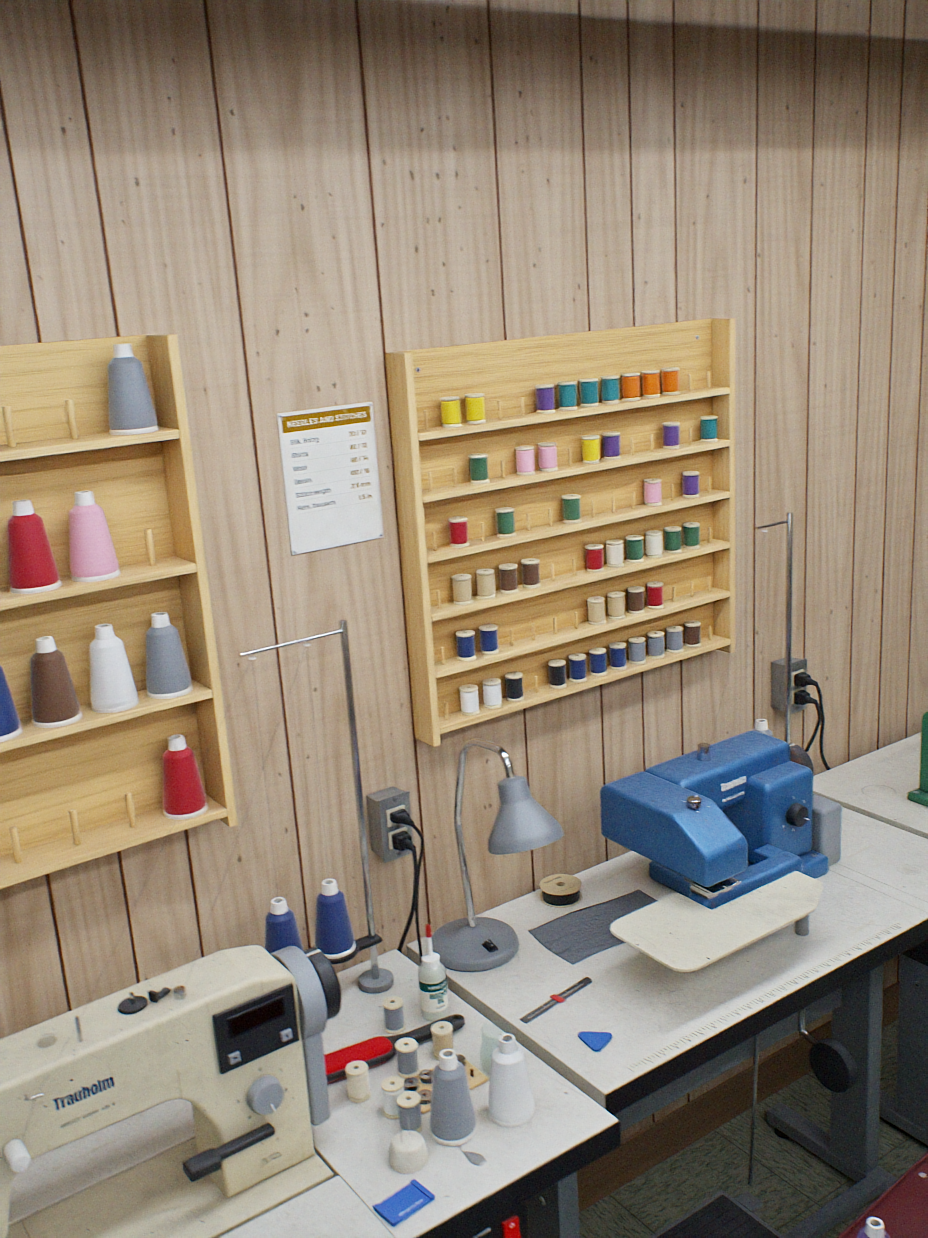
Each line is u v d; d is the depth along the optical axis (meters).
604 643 2.214
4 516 1.567
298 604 1.850
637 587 2.204
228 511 1.756
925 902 2.080
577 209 2.009
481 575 1.988
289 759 1.895
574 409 2.022
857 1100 2.438
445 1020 1.803
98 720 1.612
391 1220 1.449
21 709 1.627
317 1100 1.556
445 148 1.847
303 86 1.701
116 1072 1.384
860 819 2.394
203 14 1.604
